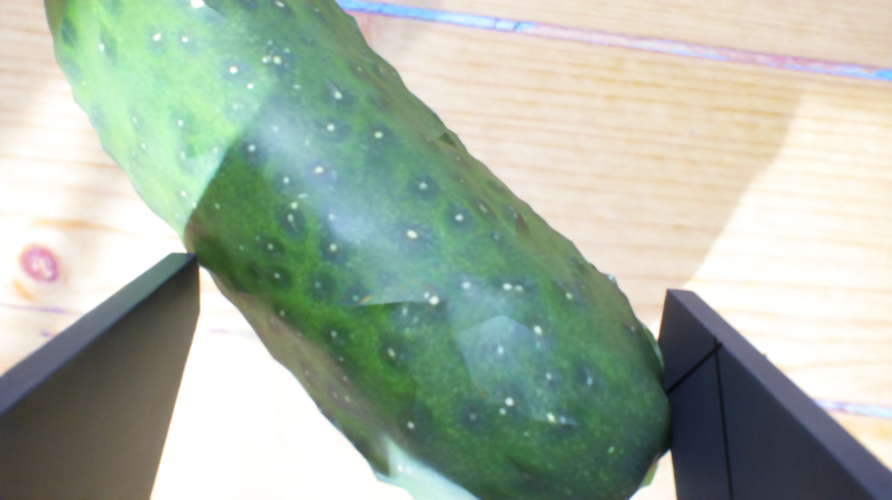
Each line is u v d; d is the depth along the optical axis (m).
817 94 0.155
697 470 0.093
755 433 0.078
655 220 0.144
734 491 0.082
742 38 0.157
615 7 0.157
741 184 0.148
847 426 0.135
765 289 0.142
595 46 0.154
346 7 0.153
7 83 0.143
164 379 0.097
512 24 0.155
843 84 0.156
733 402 0.084
